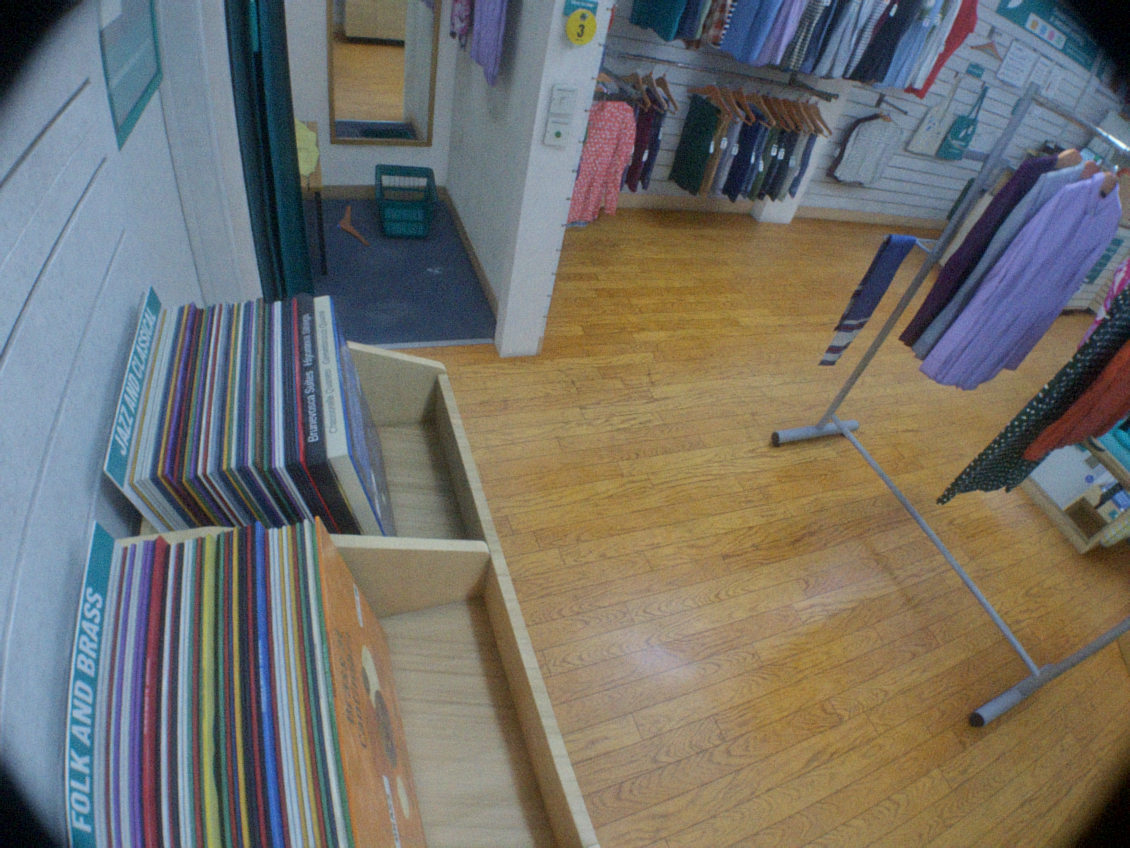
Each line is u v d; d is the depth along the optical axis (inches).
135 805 14.17
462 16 92.12
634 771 54.26
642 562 71.81
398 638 31.78
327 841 14.95
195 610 18.60
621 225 140.00
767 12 101.08
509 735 29.33
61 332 19.55
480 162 101.07
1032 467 67.23
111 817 13.87
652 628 65.67
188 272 61.04
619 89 114.75
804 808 54.23
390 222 118.58
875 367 117.13
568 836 24.02
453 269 110.61
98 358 23.07
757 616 69.49
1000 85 156.51
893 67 117.80
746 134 124.26
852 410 104.37
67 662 16.90
